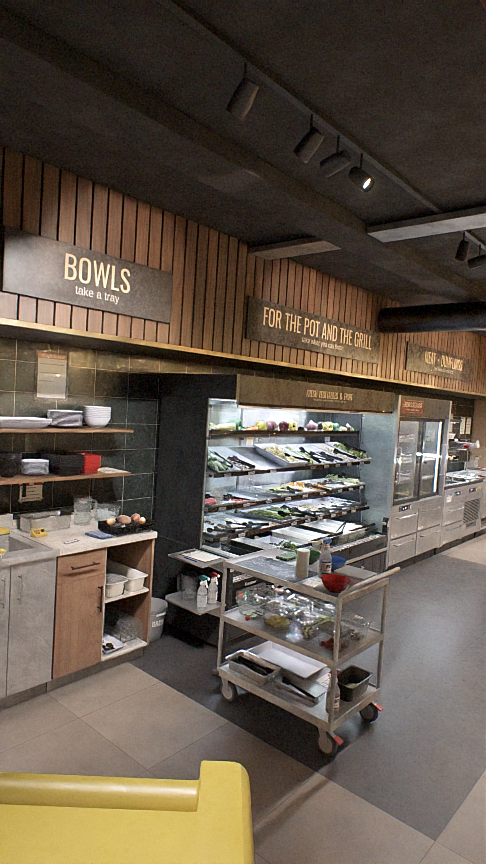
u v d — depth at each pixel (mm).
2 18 1707
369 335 5503
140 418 4365
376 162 2558
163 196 3235
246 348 4158
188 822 691
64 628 3317
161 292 3475
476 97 2029
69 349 3846
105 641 3792
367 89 2022
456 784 2737
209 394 4093
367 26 1689
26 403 3644
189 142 2335
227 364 4768
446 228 3272
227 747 2914
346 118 2233
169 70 1981
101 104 2072
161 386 4499
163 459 4436
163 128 2228
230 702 3351
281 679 3289
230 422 4596
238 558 3429
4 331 3123
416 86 1984
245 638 4220
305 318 4660
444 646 4353
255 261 4162
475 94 2010
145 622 3835
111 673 3607
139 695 3365
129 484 4340
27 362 3624
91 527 3789
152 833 670
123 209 3237
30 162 2794
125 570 3941
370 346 5537
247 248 4080
